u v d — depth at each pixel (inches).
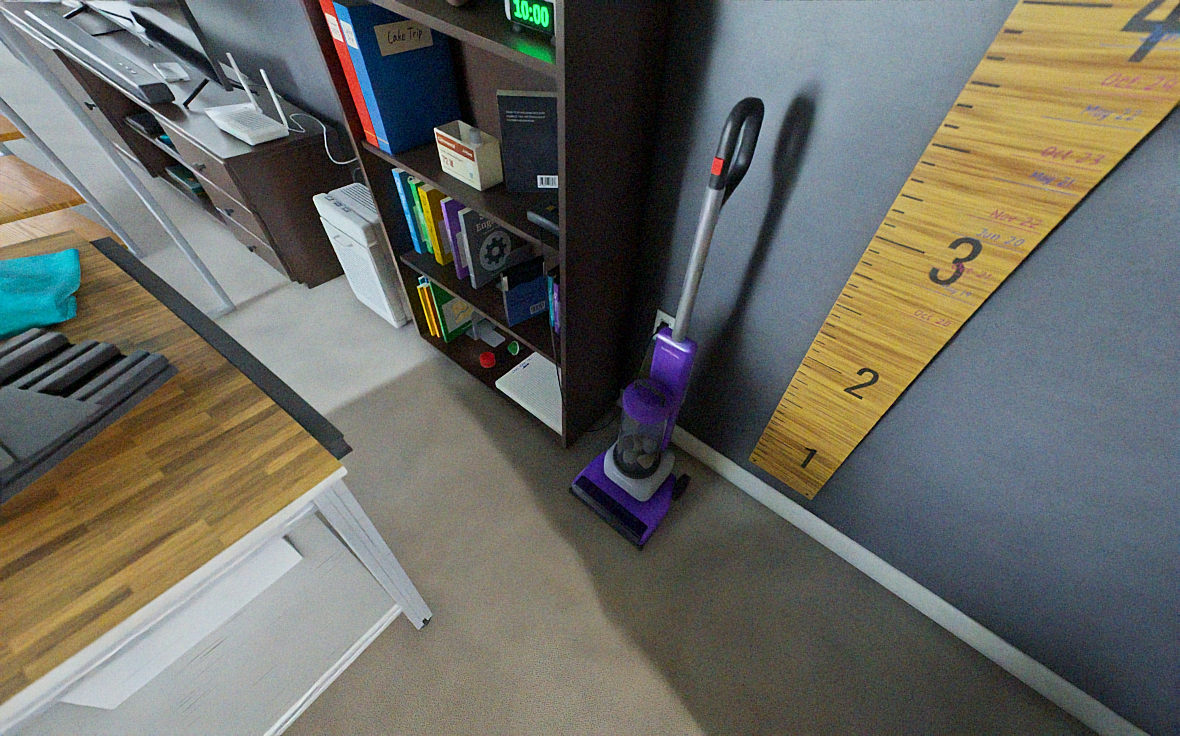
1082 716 47.18
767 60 32.99
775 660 48.40
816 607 51.80
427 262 61.92
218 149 66.26
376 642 48.05
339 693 45.50
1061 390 33.17
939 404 38.52
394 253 61.67
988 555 43.74
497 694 45.57
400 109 48.78
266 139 67.97
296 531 45.65
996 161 28.18
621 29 31.56
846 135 32.38
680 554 54.64
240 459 27.91
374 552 35.98
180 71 80.13
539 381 65.99
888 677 48.24
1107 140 25.65
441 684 45.96
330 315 78.44
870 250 34.51
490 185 47.02
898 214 32.29
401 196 57.68
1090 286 29.46
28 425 26.97
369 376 70.25
